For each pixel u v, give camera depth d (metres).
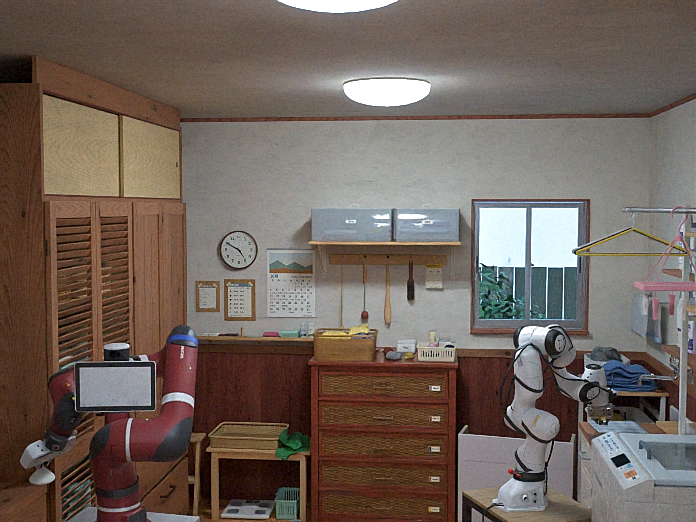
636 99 4.408
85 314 3.504
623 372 4.629
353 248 5.297
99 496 2.762
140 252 4.155
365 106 4.720
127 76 3.640
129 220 3.984
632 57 3.172
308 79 3.723
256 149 5.326
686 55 3.130
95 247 3.591
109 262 3.746
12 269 3.185
